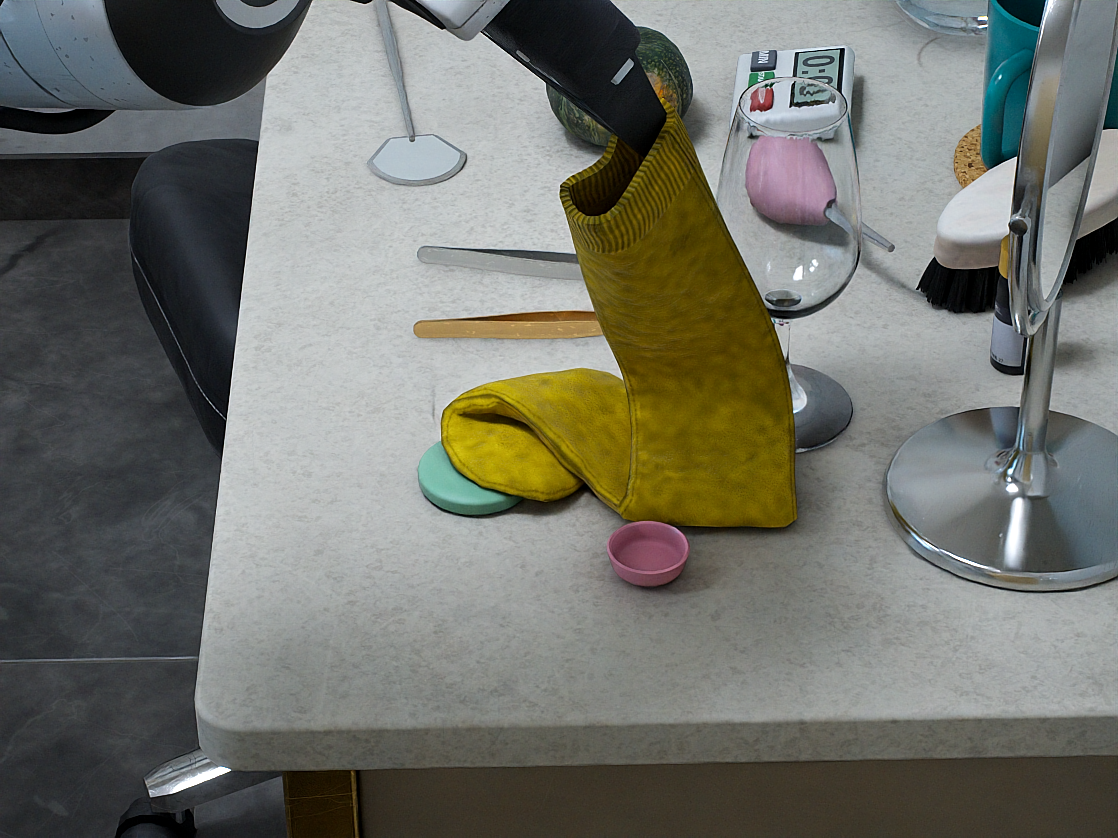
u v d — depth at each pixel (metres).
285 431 1.259
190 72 0.863
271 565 1.186
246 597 1.170
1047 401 1.180
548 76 1.050
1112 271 1.356
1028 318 1.078
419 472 1.222
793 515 1.197
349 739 1.114
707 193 1.143
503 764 1.123
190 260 1.777
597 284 1.165
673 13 1.556
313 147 1.448
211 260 1.771
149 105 0.879
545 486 1.208
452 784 1.179
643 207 1.116
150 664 2.277
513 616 1.160
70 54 0.863
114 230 2.777
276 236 1.383
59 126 0.914
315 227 1.389
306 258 1.368
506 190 1.415
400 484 1.229
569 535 1.201
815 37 1.534
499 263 1.355
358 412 1.270
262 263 1.365
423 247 1.359
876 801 1.190
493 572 1.182
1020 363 1.285
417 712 1.115
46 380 2.582
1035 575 1.167
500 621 1.158
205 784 2.044
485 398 1.226
